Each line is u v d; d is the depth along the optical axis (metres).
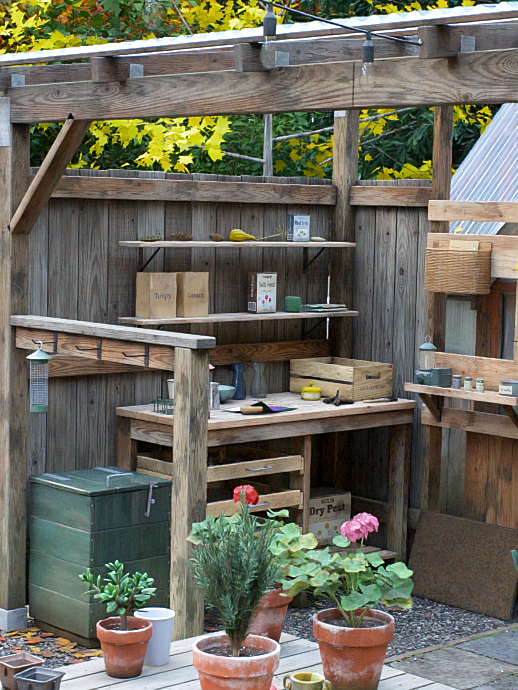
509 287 6.741
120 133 17.438
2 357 6.004
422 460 6.964
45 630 6.077
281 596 3.098
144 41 4.995
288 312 6.918
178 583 5.248
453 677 5.601
